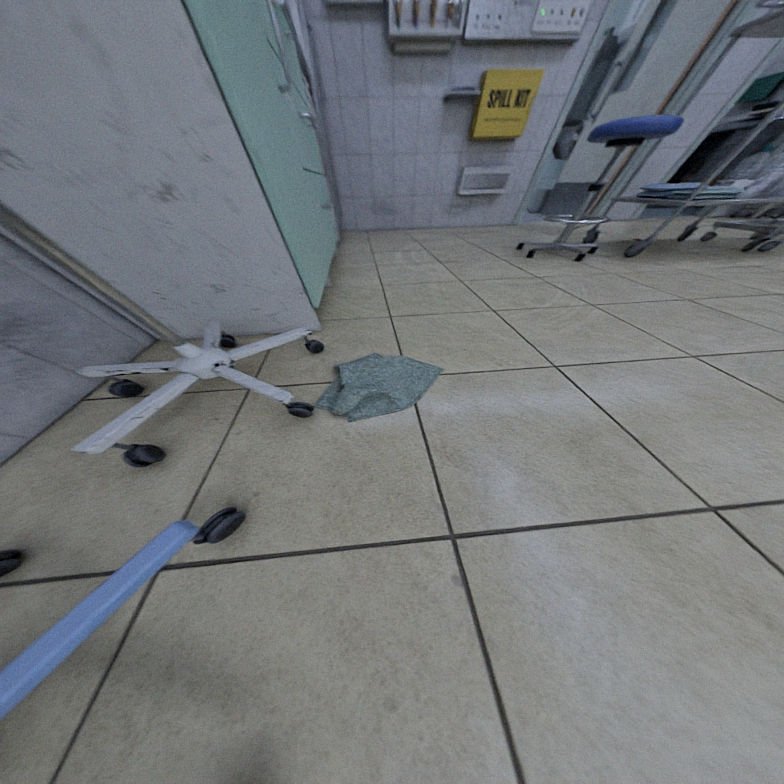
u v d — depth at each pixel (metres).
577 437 0.403
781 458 0.365
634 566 0.269
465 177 1.872
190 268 0.502
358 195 1.950
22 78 0.275
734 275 1.019
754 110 2.705
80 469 0.378
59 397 0.468
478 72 1.431
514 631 0.232
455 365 0.568
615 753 0.182
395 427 0.428
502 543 0.288
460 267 1.207
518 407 0.459
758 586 0.253
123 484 0.357
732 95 1.616
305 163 0.708
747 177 1.165
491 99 1.482
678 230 1.864
